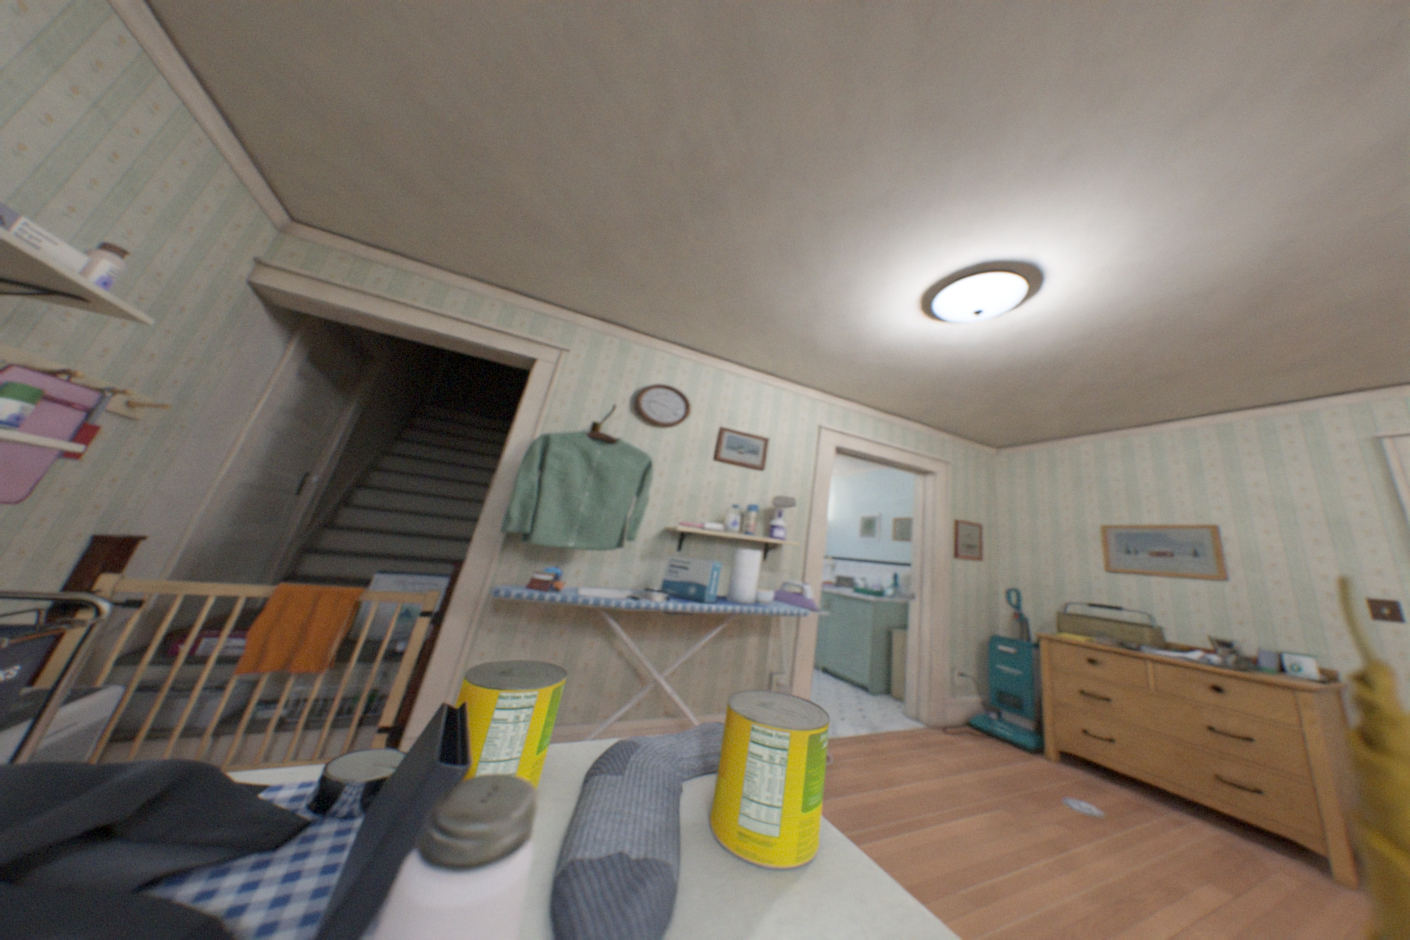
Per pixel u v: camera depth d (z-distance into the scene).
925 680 2.491
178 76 0.999
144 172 1.009
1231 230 1.140
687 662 1.856
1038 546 2.792
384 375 2.896
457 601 1.510
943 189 1.112
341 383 2.402
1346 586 0.112
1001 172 1.049
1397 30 0.722
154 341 1.175
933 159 1.035
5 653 0.660
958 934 1.026
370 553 2.725
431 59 0.934
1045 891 1.203
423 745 0.246
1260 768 1.573
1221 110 0.867
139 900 0.181
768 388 2.357
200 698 1.305
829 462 2.429
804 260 1.431
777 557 2.169
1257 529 2.008
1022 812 1.608
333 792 0.259
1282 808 1.510
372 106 1.056
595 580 1.750
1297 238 1.142
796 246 1.371
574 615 1.689
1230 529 2.082
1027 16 0.756
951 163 1.040
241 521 1.903
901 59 0.840
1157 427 2.425
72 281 0.741
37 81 0.782
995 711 2.646
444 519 3.103
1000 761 2.044
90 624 0.756
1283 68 0.789
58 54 0.797
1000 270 1.375
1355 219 1.070
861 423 2.635
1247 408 2.140
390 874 0.182
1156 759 1.802
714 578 1.603
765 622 2.066
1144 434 2.481
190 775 0.247
